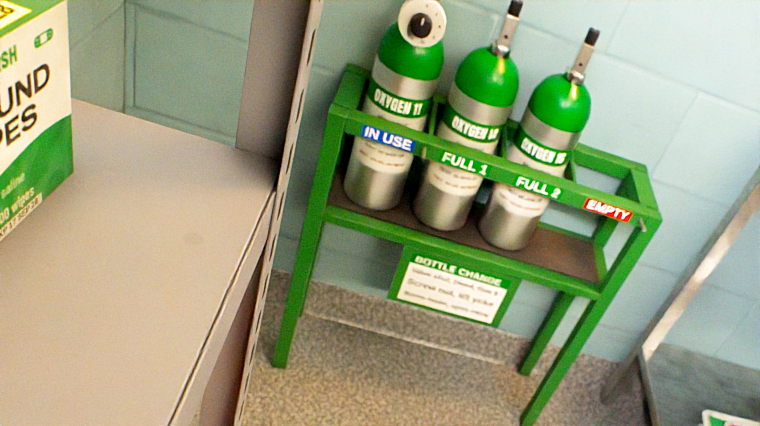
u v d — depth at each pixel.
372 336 1.722
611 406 1.842
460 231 1.381
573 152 1.373
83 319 0.328
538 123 1.216
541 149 1.238
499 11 1.233
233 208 0.420
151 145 0.436
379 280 1.644
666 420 1.532
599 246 1.531
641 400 1.898
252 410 1.453
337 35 1.264
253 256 0.426
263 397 1.485
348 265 1.615
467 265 1.357
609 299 1.408
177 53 1.290
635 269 1.613
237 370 0.612
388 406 1.584
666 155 1.417
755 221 1.521
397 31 1.133
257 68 0.431
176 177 0.422
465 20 1.244
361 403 1.564
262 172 0.455
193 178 0.427
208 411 0.649
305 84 0.428
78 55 1.103
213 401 0.639
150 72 1.315
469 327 1.732
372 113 1.209
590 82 1.318
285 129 0.458
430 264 1.356
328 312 1.705
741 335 1.747
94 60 1.167
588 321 1.448
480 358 1.797
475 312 1.438
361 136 1.177
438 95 1.326
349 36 1.265
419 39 1.083
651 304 1.683
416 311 1.699
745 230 1.537
